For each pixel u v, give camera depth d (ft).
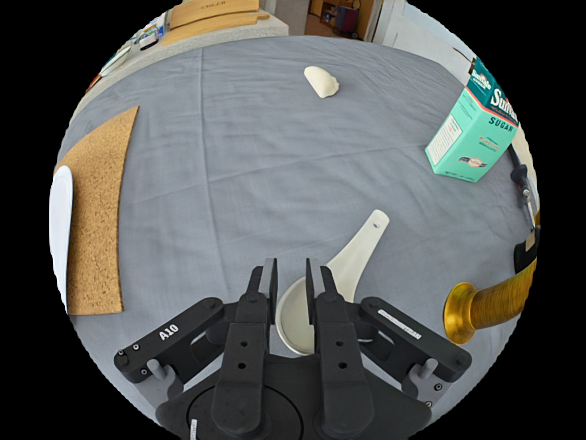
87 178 0.582
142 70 0.998
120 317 0.426
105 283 0.445
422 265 0.575
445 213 0.666
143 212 0.566
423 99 1.017
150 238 0.536
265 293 0.324
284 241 0.572
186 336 0.219
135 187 0.599
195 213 0.582
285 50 1.098
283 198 0.626
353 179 0.680
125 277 0.477
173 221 0.565
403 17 2.295
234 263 0.535
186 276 0.506
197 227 0.565
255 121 0.758
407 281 0.551
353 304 0.309
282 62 1.005
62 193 0.490
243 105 0.798
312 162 0.693
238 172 0.652
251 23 1.404
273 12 2.426
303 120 0.781
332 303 0.290
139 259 0.506
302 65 1.004
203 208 0.591
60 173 0.492
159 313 0.455
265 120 0.764
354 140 0.760
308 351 0.332
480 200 0.724
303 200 0.629
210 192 0.614
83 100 0.971
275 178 0.653
